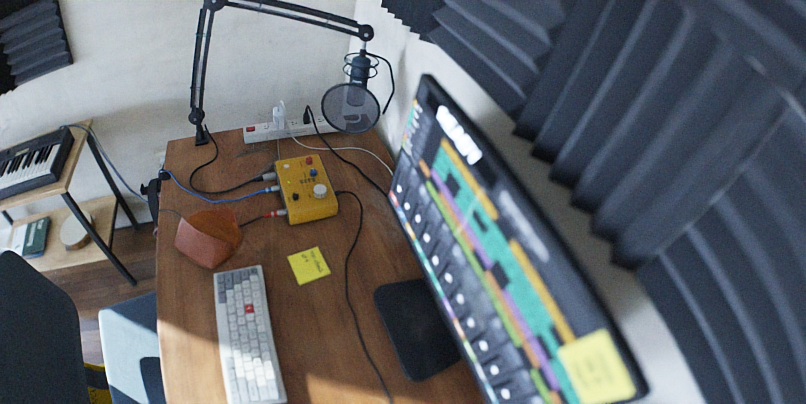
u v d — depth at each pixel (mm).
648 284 312
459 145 446
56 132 752
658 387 321
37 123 789
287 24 1078
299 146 975
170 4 814
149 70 953
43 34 567
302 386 556
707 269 252
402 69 884
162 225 703
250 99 1265
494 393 456
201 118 844
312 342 618
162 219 714
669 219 283
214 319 598
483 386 484
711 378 225
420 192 581
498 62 490
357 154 999
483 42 522
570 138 422
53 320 482
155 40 882
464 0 533
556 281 321
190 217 731
